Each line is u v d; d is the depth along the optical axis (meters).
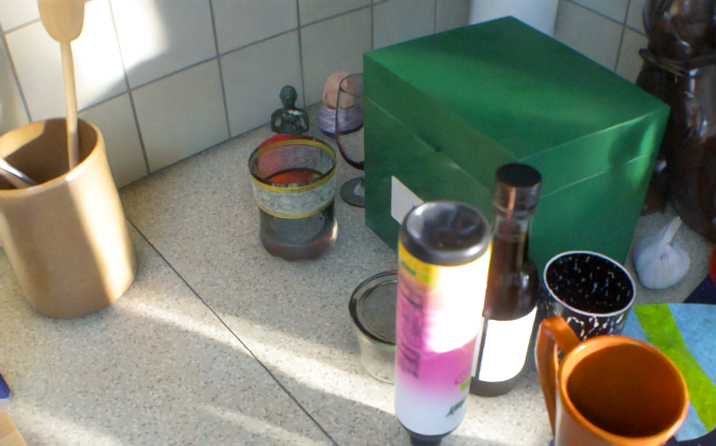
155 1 0.668
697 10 0.544
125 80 0.709
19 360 0.639
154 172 0.812
